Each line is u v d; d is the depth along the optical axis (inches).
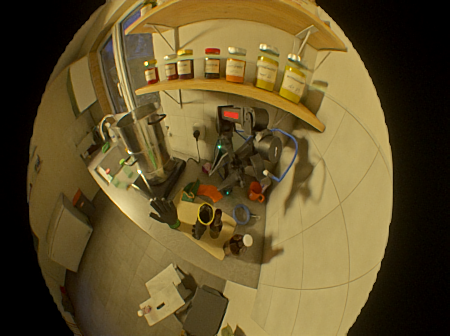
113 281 33.43
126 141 14.35
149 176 20.90
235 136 23.44
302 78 6.42
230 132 19.13
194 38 11.51
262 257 17.51
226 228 20.92
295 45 6.26
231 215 22.62
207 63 10.82
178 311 32.60
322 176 7.57
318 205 7.56
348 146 3.69
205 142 28.08
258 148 10.25
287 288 7.85
